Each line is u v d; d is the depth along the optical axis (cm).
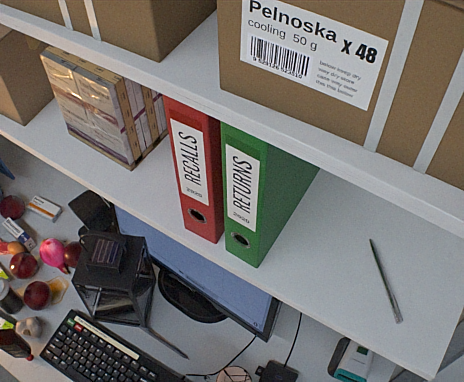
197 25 53.5
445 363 115.6
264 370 113.8
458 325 97.4
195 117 54.2
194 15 51.9
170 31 49.3
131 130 78.7
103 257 106.0
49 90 93.7
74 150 88.3
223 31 41.8
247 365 116.8
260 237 66.6
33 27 55.7
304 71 40.5
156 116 83.4
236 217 66.1
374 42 34.6
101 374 113.6
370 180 42.4
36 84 89.7
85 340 118.3
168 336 121.3
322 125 44.3
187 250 107.2
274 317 101.6
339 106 41.4
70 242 129.7
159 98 81.5
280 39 39.1
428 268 73.6
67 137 90.1
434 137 38.1
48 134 90.7
